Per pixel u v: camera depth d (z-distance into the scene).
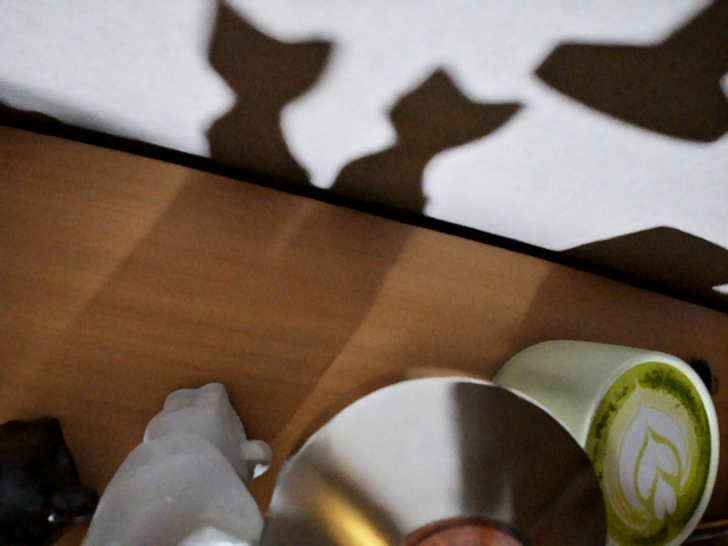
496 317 0.220
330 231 0.205
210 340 0.183
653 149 0.128
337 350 0.196
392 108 0.136
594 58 0.098
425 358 0.206
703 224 0.169
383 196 0.207
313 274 0.199
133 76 0.140
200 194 0.192
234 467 0.138
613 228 0.193
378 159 0.171
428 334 0.209
